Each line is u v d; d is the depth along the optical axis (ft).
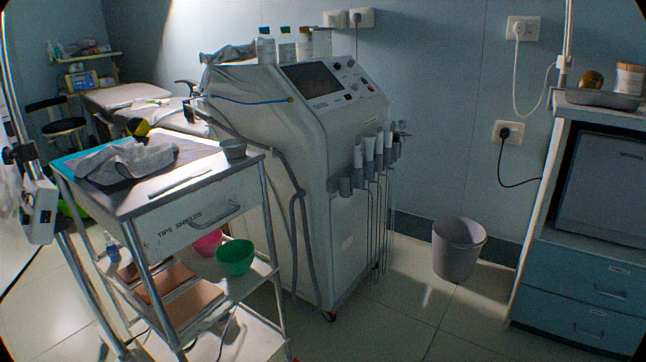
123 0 8.548
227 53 3.053
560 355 3.167
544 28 3.314
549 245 2.889
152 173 1.998
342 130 2.996
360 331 3.795
